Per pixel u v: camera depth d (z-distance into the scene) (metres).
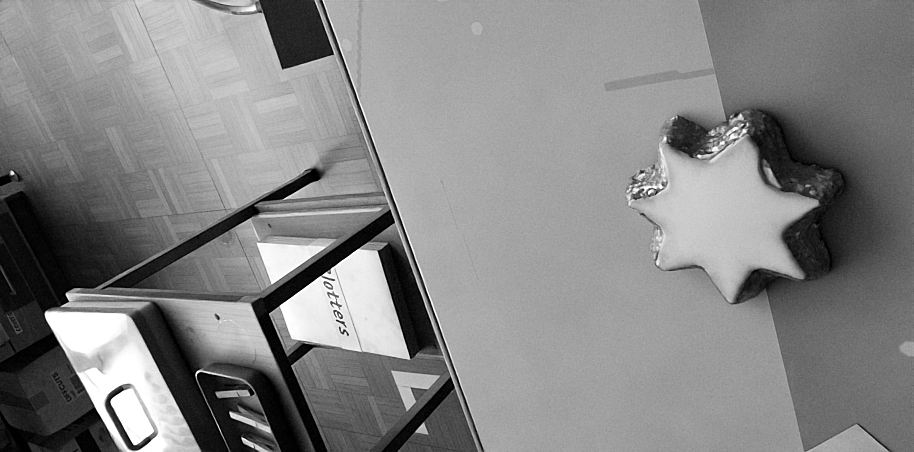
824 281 0.206
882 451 0.219
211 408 0.949
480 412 0.316
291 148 1.483
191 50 1.522
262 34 1.386
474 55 0.238
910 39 0.170
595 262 0.248
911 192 0.184
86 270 2.266
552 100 0.230
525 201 0.253
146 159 1.800
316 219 1.247
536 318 0.274
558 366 0.278
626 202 0.221
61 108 1.918
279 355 0.866
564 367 0.277
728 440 0.250
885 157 0.184
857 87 0.180
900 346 0.203
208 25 1.458
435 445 1.659
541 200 0.249
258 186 1.599
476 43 0.236
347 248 0.987
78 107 1.868
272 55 1.396
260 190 1.601
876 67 0.176
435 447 1.663
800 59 0.185
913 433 0.212
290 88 1.408
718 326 0.232
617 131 0.222
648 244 0.233
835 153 0.190
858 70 0.179
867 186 0.189
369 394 1.715
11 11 1.843
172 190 1.796
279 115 1.460
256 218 1.341
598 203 0.237
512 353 0.289
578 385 0.277
